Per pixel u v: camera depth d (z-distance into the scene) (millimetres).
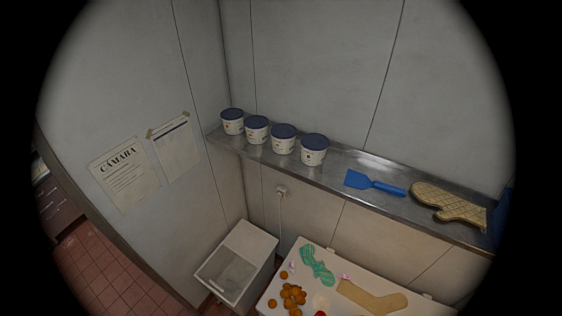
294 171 873
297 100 969
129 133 767
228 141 1039
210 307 1809
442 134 706
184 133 1001
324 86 860
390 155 869
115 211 813
